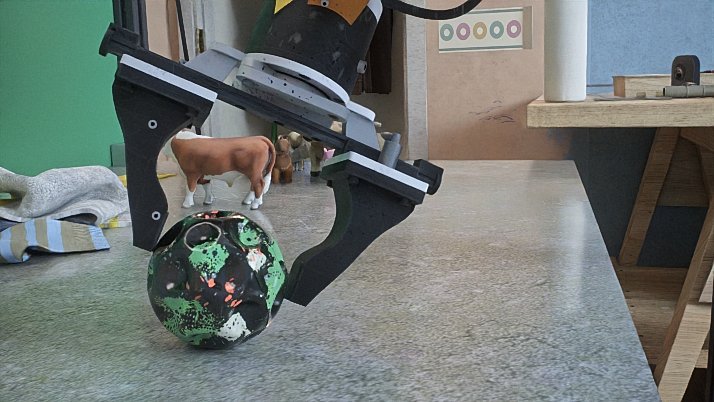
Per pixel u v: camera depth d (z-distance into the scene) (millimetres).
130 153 288
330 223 578
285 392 258
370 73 2474
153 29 2326
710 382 452
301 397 254
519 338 305
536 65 2062
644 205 1898
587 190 2079
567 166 906
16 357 300
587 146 2057
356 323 332
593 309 339
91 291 400
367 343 305
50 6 955
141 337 322
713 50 1905
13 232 524
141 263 463
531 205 630
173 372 280
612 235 2079
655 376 1191
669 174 1919
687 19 1912
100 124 1072
